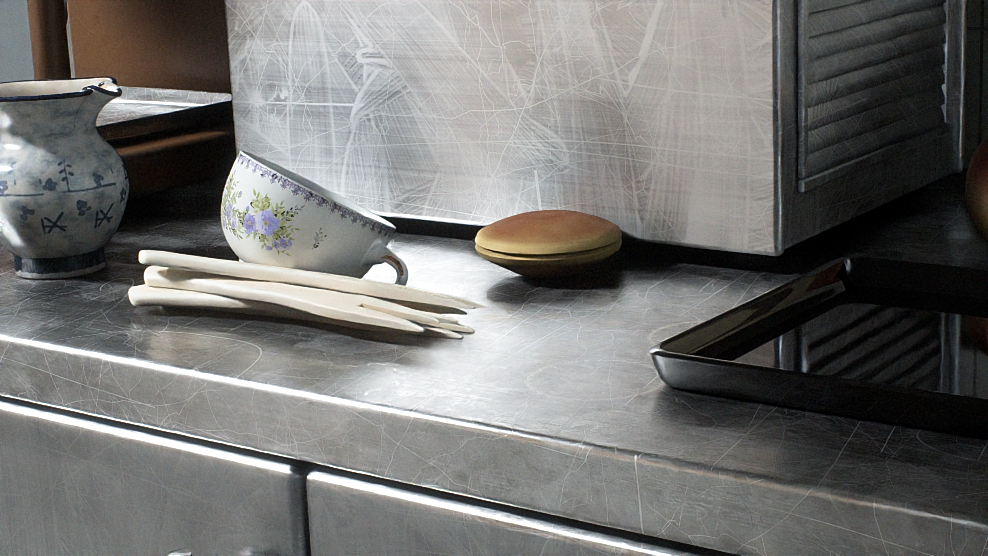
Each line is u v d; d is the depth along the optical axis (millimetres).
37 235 1038
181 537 885
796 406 756
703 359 774
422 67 1090
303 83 1147
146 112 1400
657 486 709
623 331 891
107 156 1054
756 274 995
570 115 1036
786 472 683
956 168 1193
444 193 1101
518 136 1060
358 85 1122
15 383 937
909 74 1105
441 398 795
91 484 918
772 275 991
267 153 1178
